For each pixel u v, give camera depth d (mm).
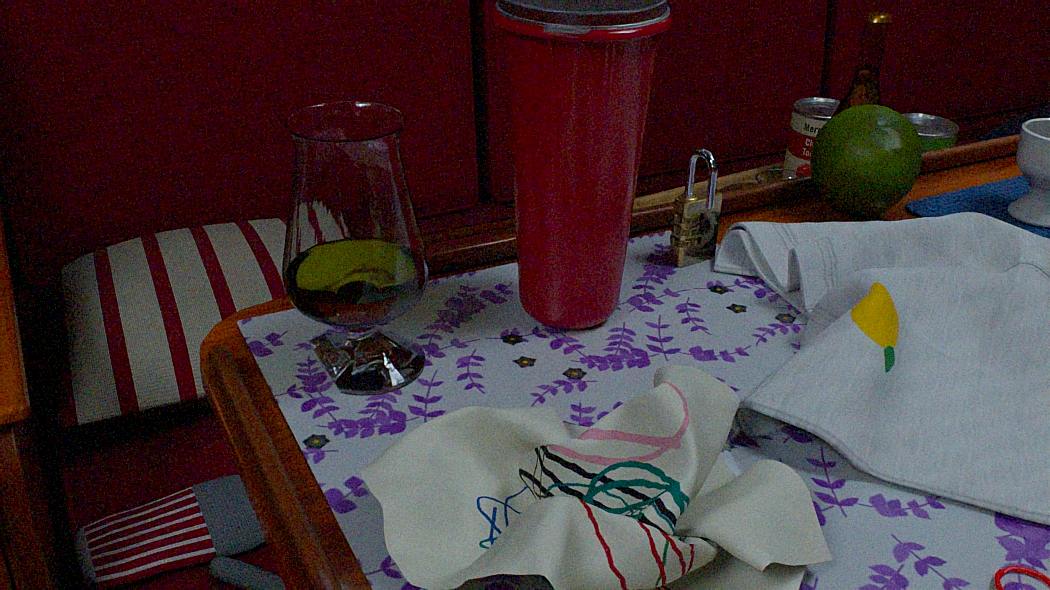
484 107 1371
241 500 847
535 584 394
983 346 529
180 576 803
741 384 517
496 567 341
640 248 650
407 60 1281
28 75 1104
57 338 1119
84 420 894
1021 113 1816
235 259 1043
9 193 1141
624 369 527
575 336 554
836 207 699
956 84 1721
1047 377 507
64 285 1084
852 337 484
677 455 383
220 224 1150
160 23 1135
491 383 513
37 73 1106
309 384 510
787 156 1289
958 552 413
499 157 1395
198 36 1157
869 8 1584
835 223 624
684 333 559
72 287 1056
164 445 943
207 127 1196
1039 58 1793
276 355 533
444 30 1295
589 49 470
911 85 1674
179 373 927
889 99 1666
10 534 690
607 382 516
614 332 559
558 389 510
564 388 511
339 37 1229
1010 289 534
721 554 407
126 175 1177
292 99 1228
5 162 1128
